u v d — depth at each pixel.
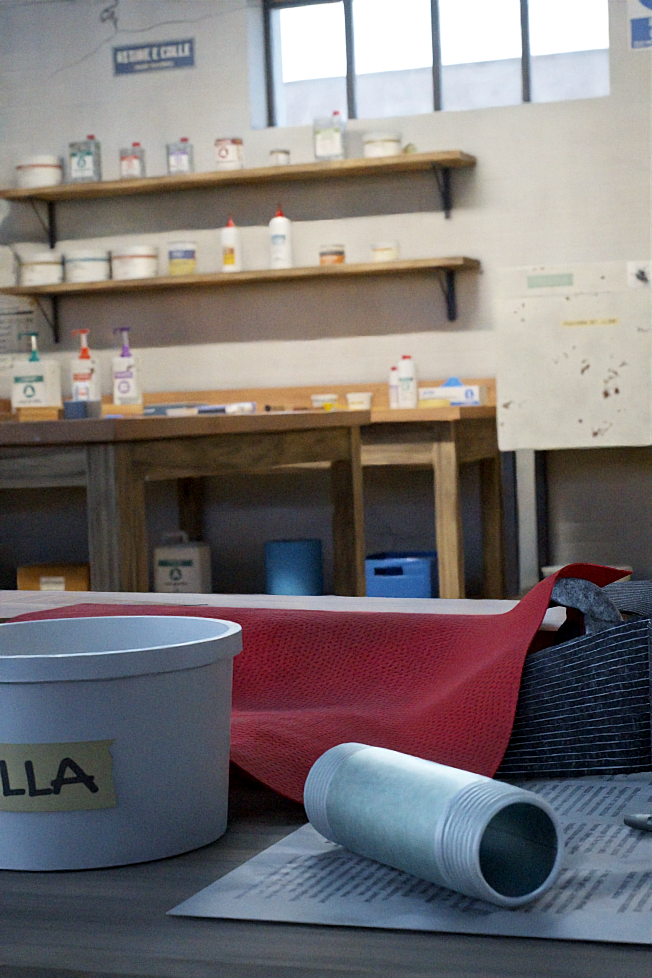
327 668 0.668
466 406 6.285
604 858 0.454
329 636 0.681
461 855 0.408
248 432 4.407
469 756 0.550
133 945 0.400
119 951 0.396
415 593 6.444
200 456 4.128
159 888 0.448
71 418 3.806
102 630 0.544
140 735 0.468
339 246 6.910
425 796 0.425
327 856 0.467
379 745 0.575
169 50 7.275
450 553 6.290
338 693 0.652
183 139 7.119
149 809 0.471
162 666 0.467
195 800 0.482
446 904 0.418
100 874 0.464
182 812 0.478
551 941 0.391
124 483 3.749
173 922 0.417
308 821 0.515
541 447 6.271
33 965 0.398
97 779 0.464
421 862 0.423
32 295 7.429
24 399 7.363
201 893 0.436
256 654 0.682
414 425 6.313
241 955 0.390
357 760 0.460
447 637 0.662
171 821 0.476
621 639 0.568
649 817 0.477
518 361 6.284
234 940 0.401
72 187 7.173
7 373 7.593
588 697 0.563
